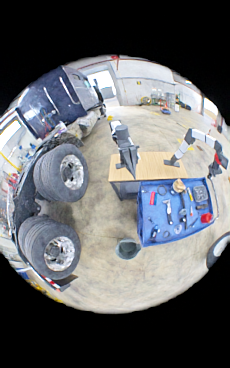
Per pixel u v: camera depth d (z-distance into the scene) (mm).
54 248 661
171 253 743
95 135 2833
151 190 574
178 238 336
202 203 372
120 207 1385
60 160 912
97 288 596
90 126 1945
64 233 823
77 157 1334
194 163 1297
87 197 1641
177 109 2848
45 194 970
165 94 2801
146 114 3101
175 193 461
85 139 2898
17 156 4303
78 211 1545
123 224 1238
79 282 696
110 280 722
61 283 305
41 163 869
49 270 313
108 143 2318
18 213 589
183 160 1430
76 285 623
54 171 812
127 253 918
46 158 803
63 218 1551
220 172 144
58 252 706
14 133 2793
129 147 264
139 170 731
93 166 2003
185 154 1480
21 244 300
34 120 1212
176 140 1766
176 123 2263
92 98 1807
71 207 1629
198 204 388
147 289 397
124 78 2273
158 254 823
